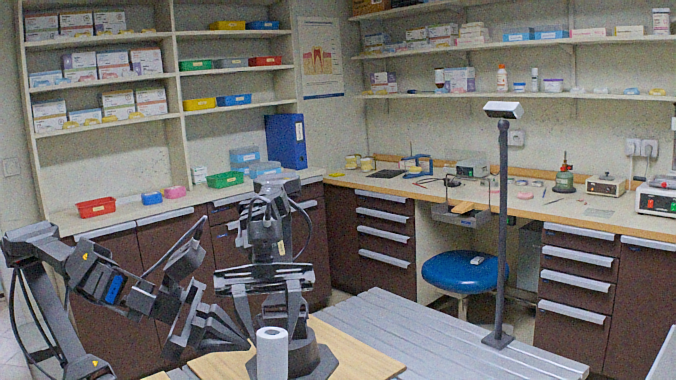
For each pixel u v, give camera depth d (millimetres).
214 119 2639
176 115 2258
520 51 2446
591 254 1784
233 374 1031
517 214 1992
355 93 3340
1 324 2780
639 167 2084
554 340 1978
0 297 3140
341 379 993
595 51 2133
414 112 3096
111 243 1958
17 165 1945
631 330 1690
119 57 2135
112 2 2085
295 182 1030
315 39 3042
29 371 2244
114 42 2127
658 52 1896
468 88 2635
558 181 2196
